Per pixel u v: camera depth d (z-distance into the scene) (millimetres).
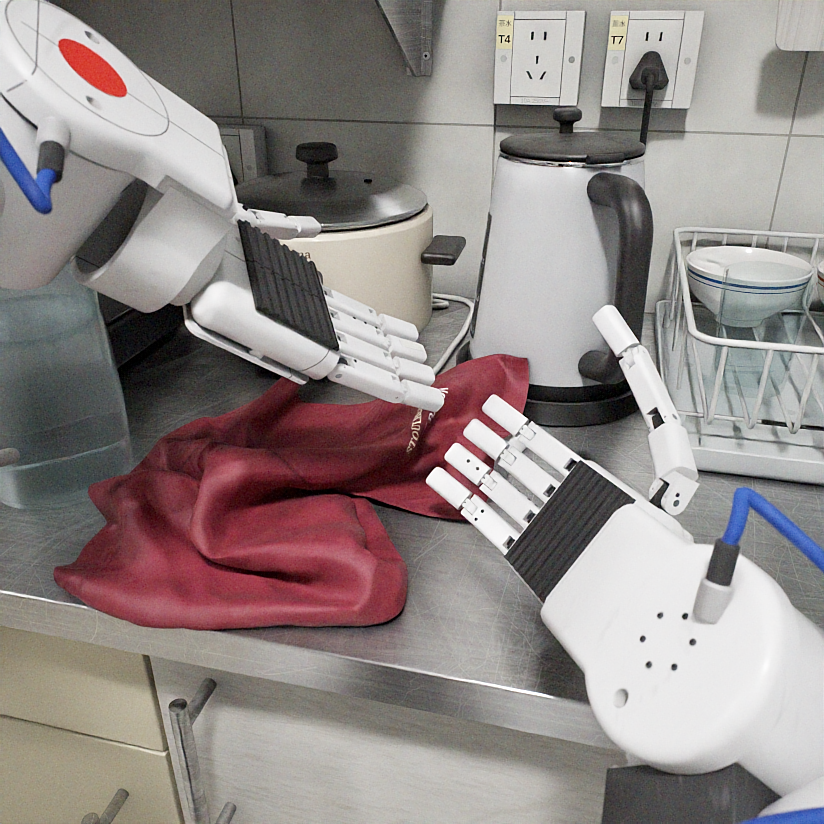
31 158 298
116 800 601
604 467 600
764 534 524
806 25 686
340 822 560
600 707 287
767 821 196
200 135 353
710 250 804
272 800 568
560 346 638
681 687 266
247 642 439
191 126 352
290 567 457
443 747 497
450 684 414
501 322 656
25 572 489
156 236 346
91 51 321
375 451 541
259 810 578
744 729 246
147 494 515
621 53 757
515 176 614
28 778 638
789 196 808
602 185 570
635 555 317
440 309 914
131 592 451
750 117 784
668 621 285
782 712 249
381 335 495
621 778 285
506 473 575
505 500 482
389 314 724
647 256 549
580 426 659
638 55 754
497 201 639
